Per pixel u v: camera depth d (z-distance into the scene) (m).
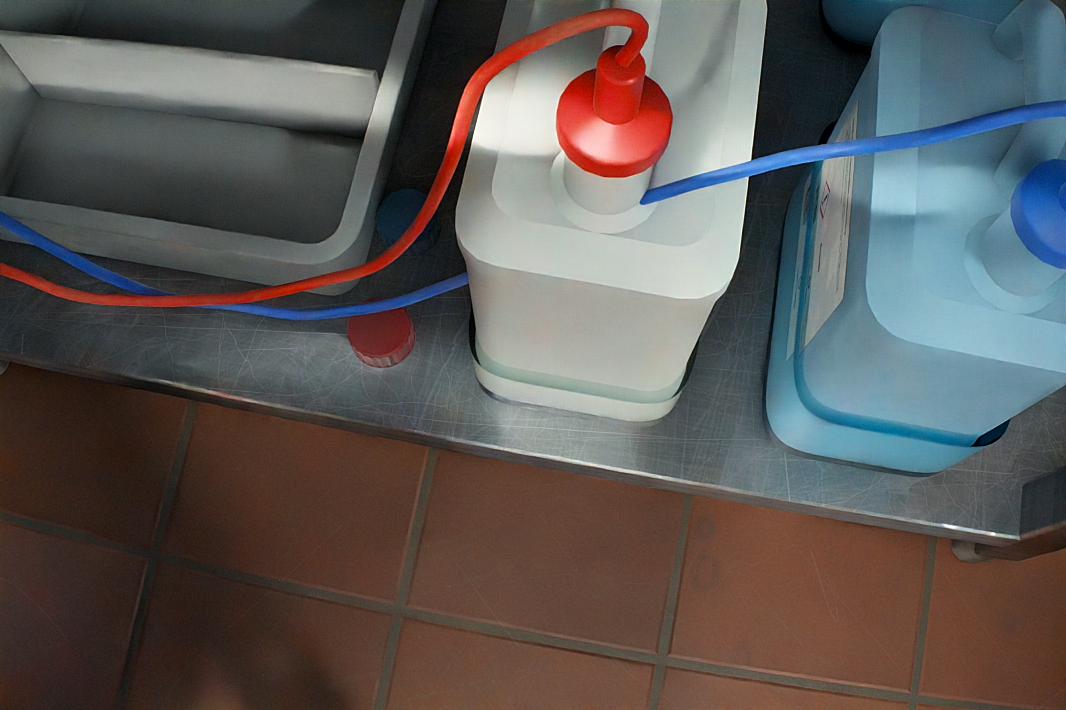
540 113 0.467
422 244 0.691
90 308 0.694
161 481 0.801
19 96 0.714
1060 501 0.594
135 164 0.724
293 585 0.778
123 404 0.819
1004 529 0.648
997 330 0.444
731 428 0.669
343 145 0.726
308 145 0.726
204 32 0.756
